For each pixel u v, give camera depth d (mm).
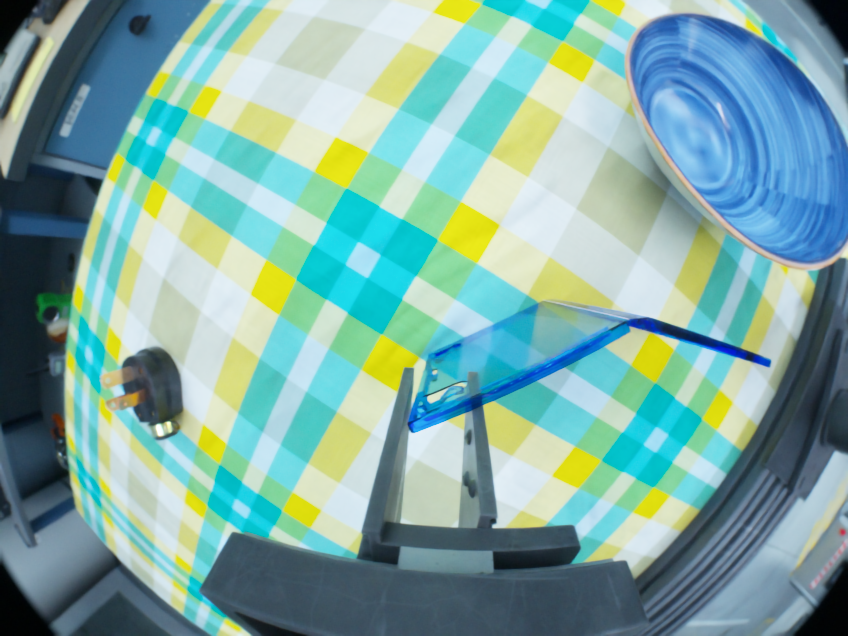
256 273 234
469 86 207
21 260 476
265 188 227
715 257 201
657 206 203
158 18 255
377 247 224
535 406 225
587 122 202
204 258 237
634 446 221
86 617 306
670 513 223
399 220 221
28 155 175
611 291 213
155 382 219
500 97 206
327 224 226
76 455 297
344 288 229
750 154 165
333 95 216
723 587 185
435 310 225
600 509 228
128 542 305
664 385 214
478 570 57
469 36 202
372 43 209
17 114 142
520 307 220
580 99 200
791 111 117
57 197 538
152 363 225
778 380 201
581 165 206
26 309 544
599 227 209
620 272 211
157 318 248
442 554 61
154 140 233
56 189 522
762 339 200
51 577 340
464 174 214
